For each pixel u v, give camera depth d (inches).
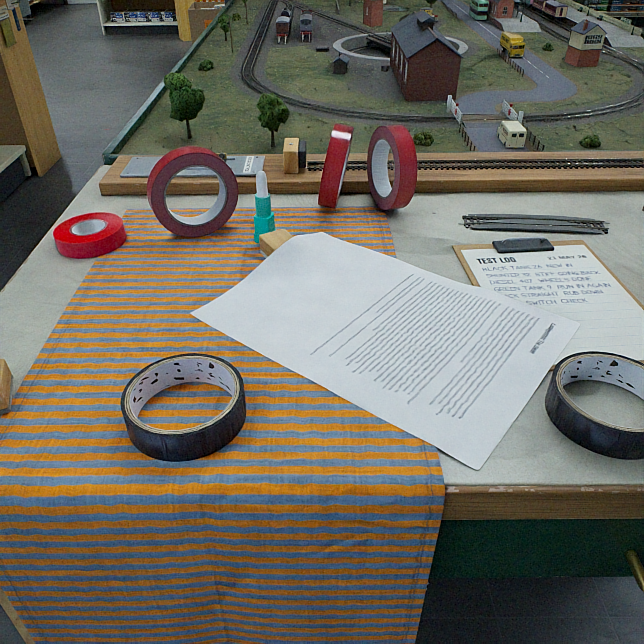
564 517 15.82
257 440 16.58
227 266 24.41
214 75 50.62
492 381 18.55
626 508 15.58
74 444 16.51
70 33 242.47
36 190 112.34
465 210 28.66
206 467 15.75
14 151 109.64
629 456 15.88
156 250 25.55
